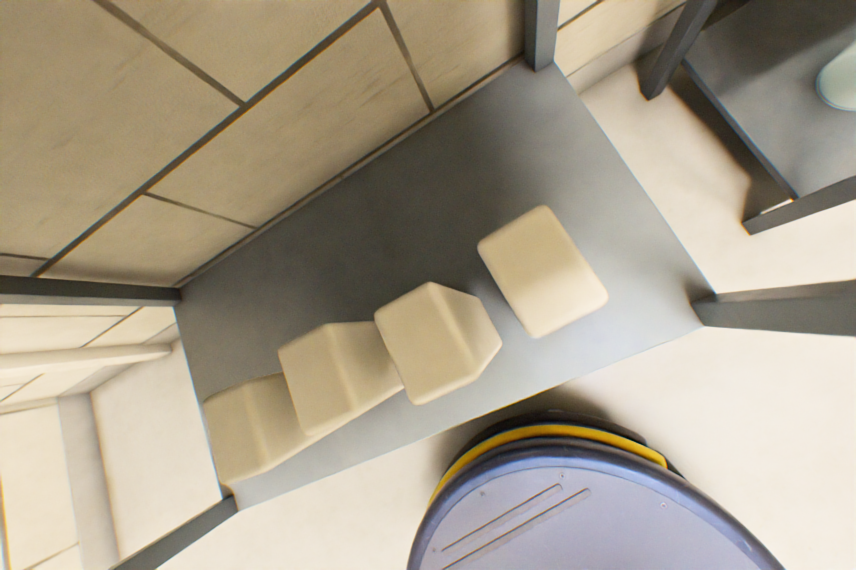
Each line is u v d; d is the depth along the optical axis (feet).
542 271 0.773
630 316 1.472
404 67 1.571
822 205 1.494
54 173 1.326
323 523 2.692
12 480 3.012
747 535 1.228
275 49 1.250
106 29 0.994
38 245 1.618
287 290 2.087
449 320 0.840
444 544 1.555
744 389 1.930
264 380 1.091
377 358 1.130
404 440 1.743
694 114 2.157
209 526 1.856
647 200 1.499
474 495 1.535
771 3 1.812
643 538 1.315
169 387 3.401
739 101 1.811
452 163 1.821
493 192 1.730
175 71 1.175
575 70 2.157
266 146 1.654
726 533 1.238
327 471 1.867
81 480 3.389
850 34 1.689
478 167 1.771
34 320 2.153
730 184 2.056
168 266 2.235
